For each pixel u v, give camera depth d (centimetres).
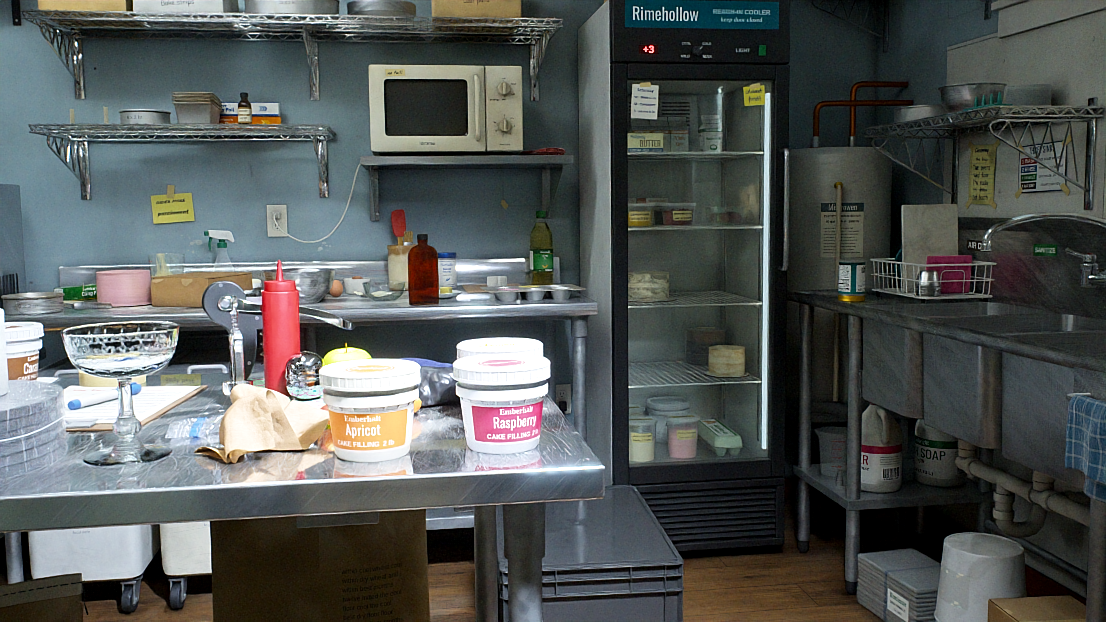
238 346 145.8
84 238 349.5
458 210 368.0
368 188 362.4
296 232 360.1
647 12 307.1
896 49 370.2
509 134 326.8
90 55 344.0
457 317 293.9
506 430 115.9
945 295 331.1
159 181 351.4
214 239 356.1
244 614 159.9
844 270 313.4
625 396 318.1
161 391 157.6
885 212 349.7
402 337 369.5
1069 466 181.9
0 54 339.7
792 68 381.7
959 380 237.8
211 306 162.0
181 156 351.7
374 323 302.0
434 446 120.8
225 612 160.4
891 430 302.2
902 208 314.5
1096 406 175.1
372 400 111.7
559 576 211.6
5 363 117.3
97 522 103.5
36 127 314.6
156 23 328.6
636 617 214.2
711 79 312.5
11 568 286.4
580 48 360.2
